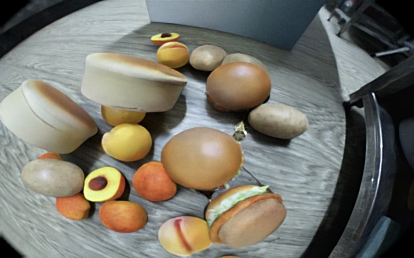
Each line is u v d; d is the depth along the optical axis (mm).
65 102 156
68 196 156
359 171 238
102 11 515
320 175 234
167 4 322
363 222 116
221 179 151
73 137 163
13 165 202
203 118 267
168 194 176
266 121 210
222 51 270
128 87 146
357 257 85
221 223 133
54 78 299
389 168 143
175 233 140
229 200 154
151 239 180
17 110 102
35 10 330
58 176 148
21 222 153
